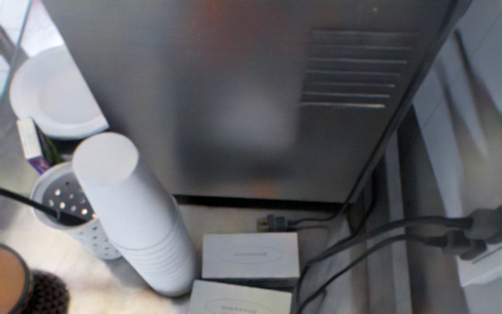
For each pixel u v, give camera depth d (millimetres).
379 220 522
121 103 403
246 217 594
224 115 411
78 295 551
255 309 488
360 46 322
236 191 567
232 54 336
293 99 383
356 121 408
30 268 518
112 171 286
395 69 342
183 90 380
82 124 633
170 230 377
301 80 359
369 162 442
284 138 442
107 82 376
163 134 448
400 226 309
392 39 313
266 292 496
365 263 569
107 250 533
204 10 300
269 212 597
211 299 493
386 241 346
